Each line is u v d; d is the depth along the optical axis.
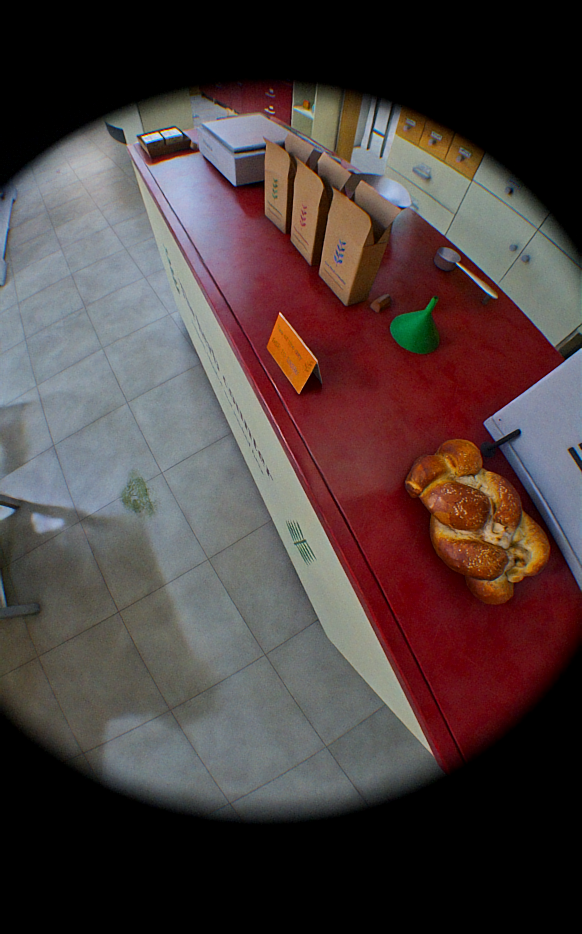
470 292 0.528
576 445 0.287
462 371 0.456
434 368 0.457
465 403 0.433
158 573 1.196
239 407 0.757
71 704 0.989
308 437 0.413
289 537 0.867
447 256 0.553
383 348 0.470
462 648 0.311
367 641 0.427
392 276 0.537
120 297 1.779
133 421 1.451
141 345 1.625
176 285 1.104
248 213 0.619
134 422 1.449
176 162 0.747
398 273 0.541
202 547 1.237
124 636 1.101
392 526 0.368
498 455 0.402
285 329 0.412
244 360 0.460
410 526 0.368
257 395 0.457
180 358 1.586
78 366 1.583
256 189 0.665
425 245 0.582
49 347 1.644
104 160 2.702
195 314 0.865
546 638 0.308
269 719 0.992
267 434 0.538
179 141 0.788
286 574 1.197
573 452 0.291
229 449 1.395
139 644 1.091
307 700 1.018
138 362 1.582
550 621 0.315
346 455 0.403
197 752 0.941
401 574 0.347
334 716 0.992
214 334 0.662
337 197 0.390
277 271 0.538
